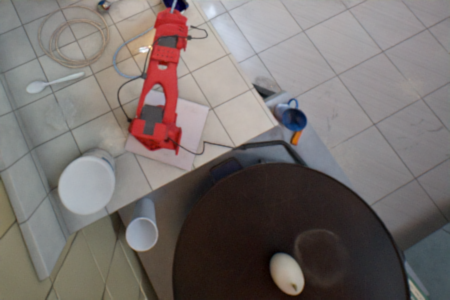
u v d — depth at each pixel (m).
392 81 1.406
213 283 0.587
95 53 0.621
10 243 0.422
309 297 0.580
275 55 1.448
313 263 0.597
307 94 1.390
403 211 1.239
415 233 1.214
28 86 0.594
